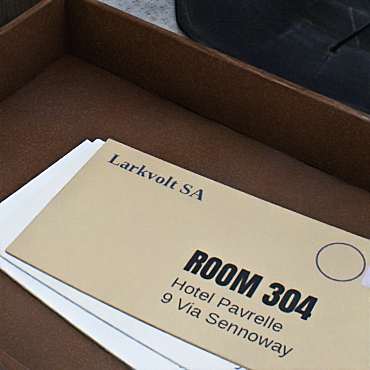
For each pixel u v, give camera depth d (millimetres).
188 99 548
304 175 501
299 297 411
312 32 598
